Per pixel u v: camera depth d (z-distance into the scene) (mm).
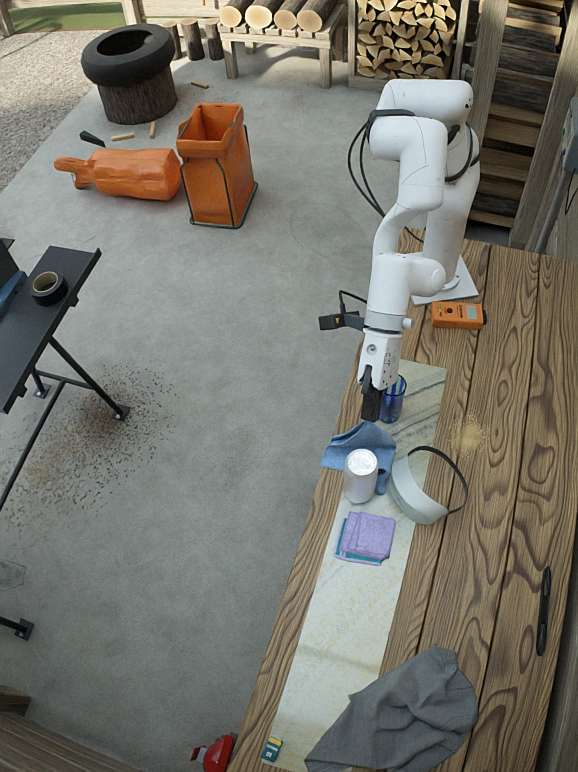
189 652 1865
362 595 1141
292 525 2099
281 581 1991
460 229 1365
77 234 2964
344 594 1144
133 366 2499
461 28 3003
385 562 1175
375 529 1200
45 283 1759
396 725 980
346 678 1053
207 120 2731
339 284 2689
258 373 2452
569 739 896
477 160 1319
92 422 2360
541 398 1363
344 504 1247
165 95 3420
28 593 1980
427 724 994
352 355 2479
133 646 1877
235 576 2006
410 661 1048
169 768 1648
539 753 1008
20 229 3021
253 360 2488
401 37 3171
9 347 1642
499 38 1882
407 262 1040
